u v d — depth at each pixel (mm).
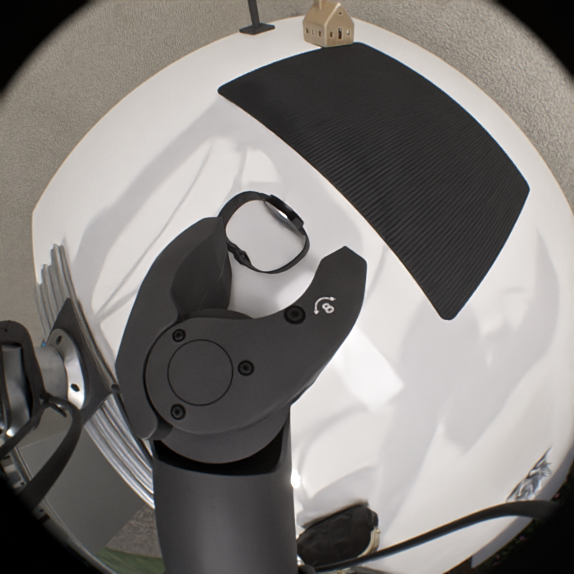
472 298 181
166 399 58
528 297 175
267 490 55
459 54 223
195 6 316
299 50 236
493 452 152
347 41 221
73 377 148
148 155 219
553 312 168
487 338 175
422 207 189
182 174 210
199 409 58
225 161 209
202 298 126
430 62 230
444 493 151
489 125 207
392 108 206
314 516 160
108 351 192
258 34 254
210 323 77
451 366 175
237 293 193
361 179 195
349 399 178
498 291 180
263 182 204
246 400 62
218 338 74
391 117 204
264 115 210
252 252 196
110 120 242
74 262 209
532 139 236
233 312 96
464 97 215
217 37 568
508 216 184
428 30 216
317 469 170
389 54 232
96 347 194
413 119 203
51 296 188
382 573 116
